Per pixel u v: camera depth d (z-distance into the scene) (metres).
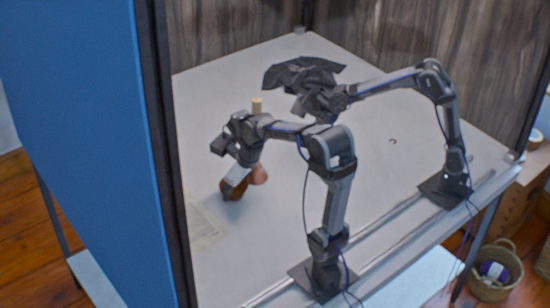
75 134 0.976
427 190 1.634
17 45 1.155
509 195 2.362
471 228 2.624
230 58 2.243
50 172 1.433
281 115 1.945
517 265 2.385
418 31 1.972
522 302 2.369
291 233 1.518
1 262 2.418
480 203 1.640
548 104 2.525
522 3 1.576
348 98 1.543
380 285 1.413
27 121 1.442
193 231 1.507
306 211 1.586
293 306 1.330
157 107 0.657
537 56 1.612
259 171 1.652
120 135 0.740
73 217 1.404
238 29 2.219
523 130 1.737
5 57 1.378
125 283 1.175
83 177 1.070
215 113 1.939
